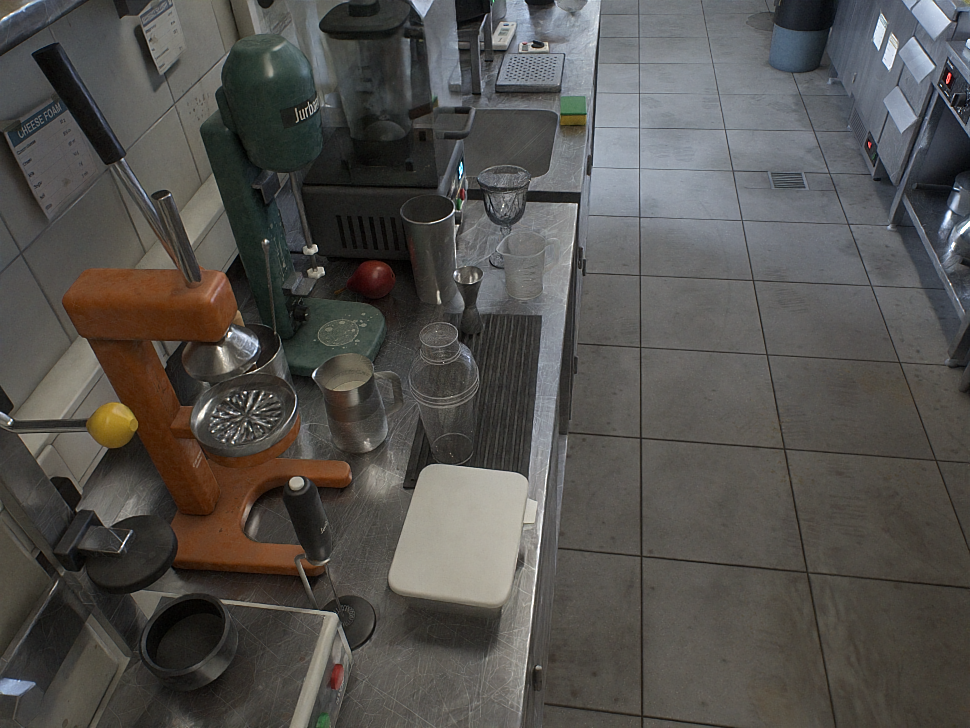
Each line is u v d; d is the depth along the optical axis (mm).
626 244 2915
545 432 1090
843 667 1671
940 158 2709
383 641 868
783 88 3866
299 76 917
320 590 921
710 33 4471
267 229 1094
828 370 2353
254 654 739
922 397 2249
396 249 1381
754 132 3531
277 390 890
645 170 3325
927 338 2436
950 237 2497
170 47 1112
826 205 3043
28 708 565
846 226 2926
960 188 2603
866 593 1797
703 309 2603
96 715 705
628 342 2499
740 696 1636
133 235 1072
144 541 595
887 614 1756
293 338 1223
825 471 2068
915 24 2697
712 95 3848
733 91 3871
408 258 1393
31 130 854
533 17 2367
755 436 2173
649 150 3458
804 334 2482
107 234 1016
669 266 2796
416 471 1040
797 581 1830
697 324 2547
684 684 1662
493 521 904
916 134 2668
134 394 821
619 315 2604
